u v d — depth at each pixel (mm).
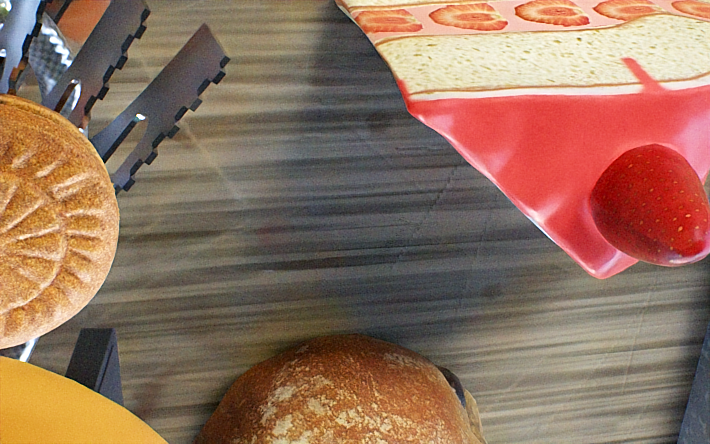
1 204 233
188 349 409
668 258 316
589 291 446
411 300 426
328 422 388
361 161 398
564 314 447
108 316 396
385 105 392
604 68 341
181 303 401
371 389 394
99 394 161
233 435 398
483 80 330
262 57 374
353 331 424
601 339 457
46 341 393
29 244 239
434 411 398
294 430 388
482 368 447
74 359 181
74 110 250
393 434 389
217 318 407
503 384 453
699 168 351
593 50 350
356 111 390
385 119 394
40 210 237
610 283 447
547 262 435
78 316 393
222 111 378
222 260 399
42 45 302
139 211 384
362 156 397
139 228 386
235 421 402
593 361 460
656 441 487
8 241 237
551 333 449
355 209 405
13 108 231
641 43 354
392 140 398
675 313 462
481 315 437
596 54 348
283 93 381
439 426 396
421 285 424
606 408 472
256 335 414
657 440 487
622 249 330
